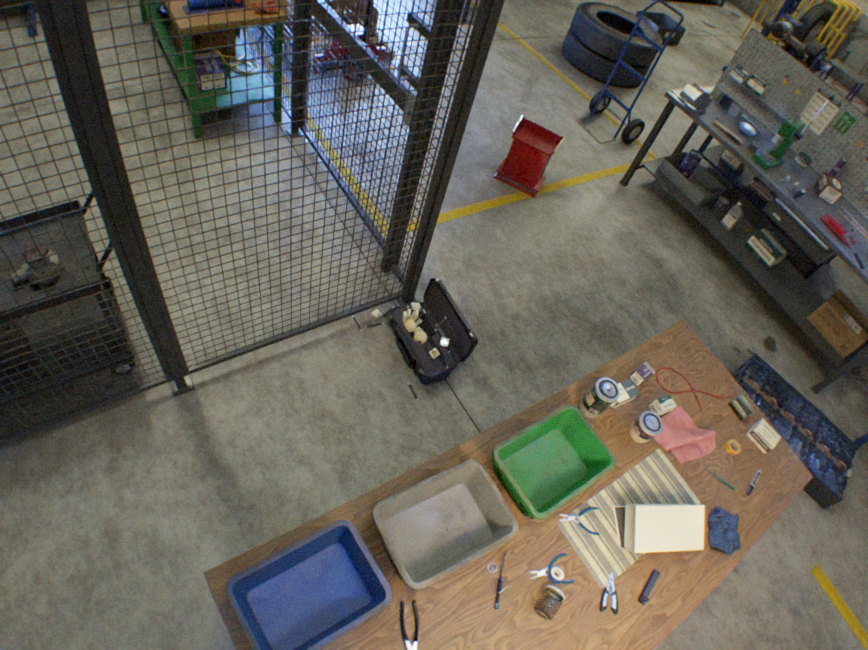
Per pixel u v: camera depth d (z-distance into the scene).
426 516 1.586
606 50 5.105
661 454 1.891
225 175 3.417
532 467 1.755
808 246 3.129
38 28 4.086
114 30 4.244
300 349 2.774
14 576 1.834
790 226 3.195
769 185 3.203
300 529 1.489
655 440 1.924
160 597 1.948
